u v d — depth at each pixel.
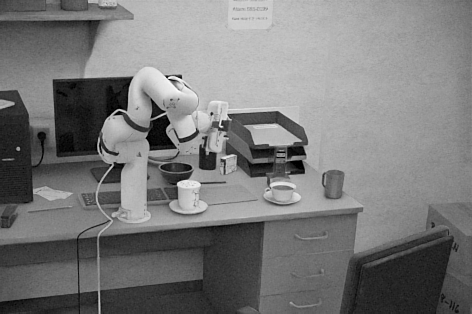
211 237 4.022
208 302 4.212
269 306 3.520
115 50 3.725
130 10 3.681
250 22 3.872
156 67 3.813
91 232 3.119
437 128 4.416
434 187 4.550
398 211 4.534
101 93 3.512
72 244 3.808
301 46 4.000
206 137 3.326
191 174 3.601
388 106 4.272
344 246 3.528
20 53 3.601
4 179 3.264
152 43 3.766
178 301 4.209
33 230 3.098
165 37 3.775
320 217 3.437
